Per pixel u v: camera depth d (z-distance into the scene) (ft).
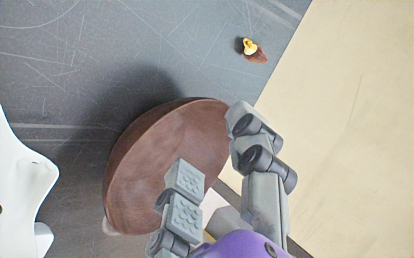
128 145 1.094
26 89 0.942
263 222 0.373
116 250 1.666
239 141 0.491
